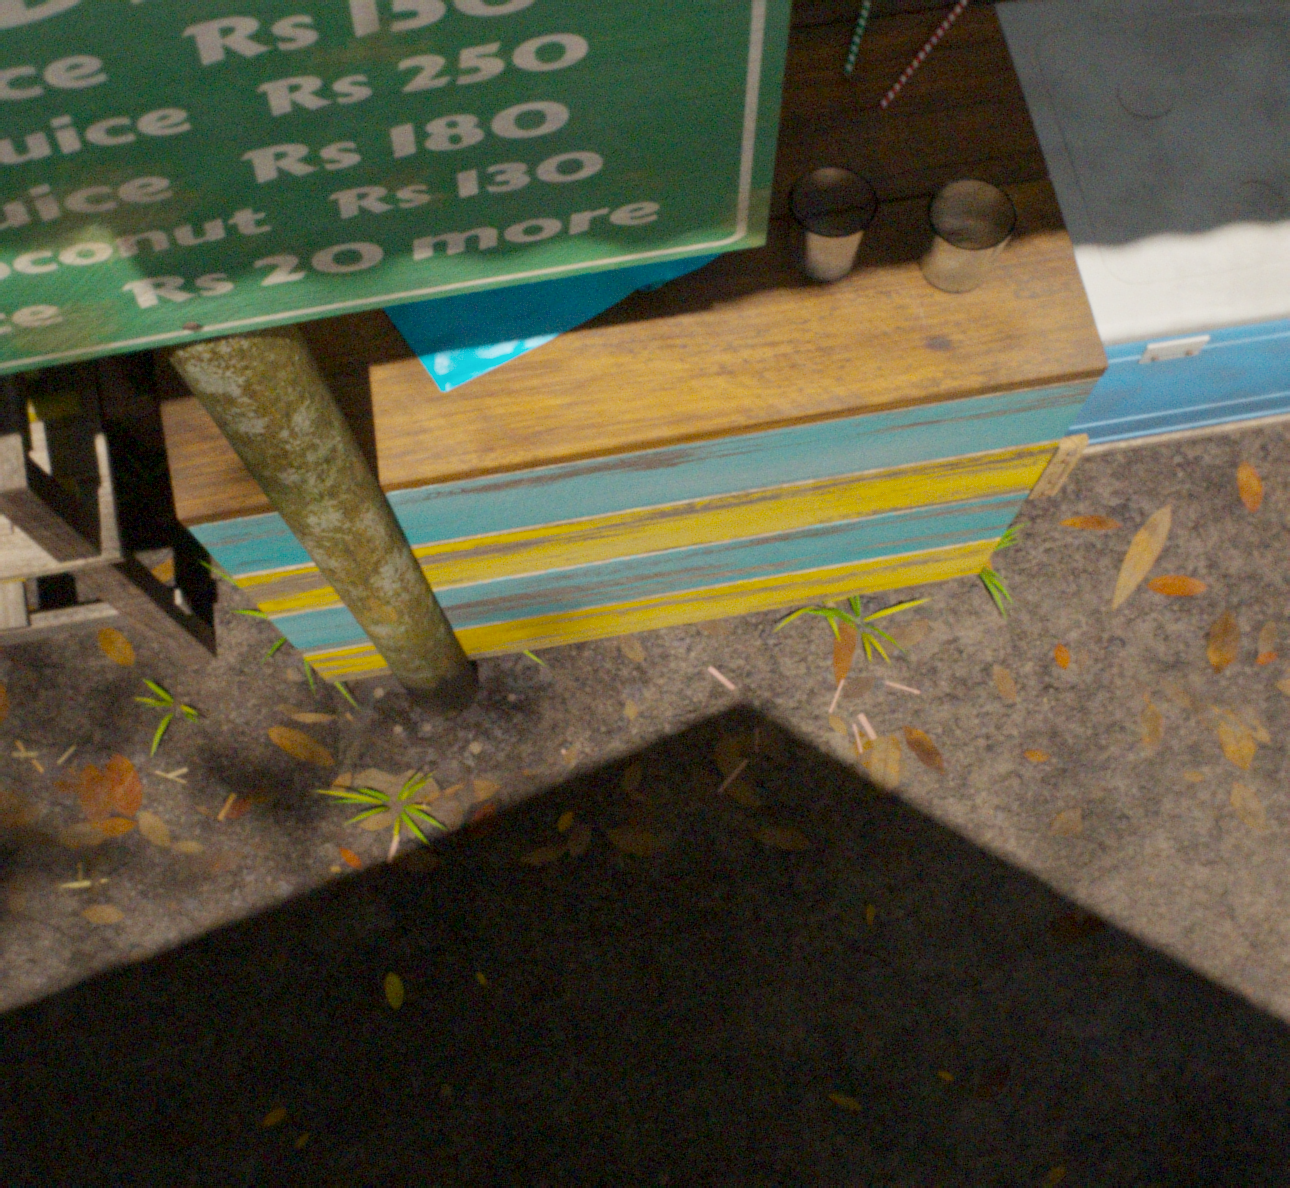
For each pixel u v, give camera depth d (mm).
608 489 1835
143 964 2477
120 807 2527
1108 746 2540
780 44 945
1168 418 2270
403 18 862
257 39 856
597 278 1716
